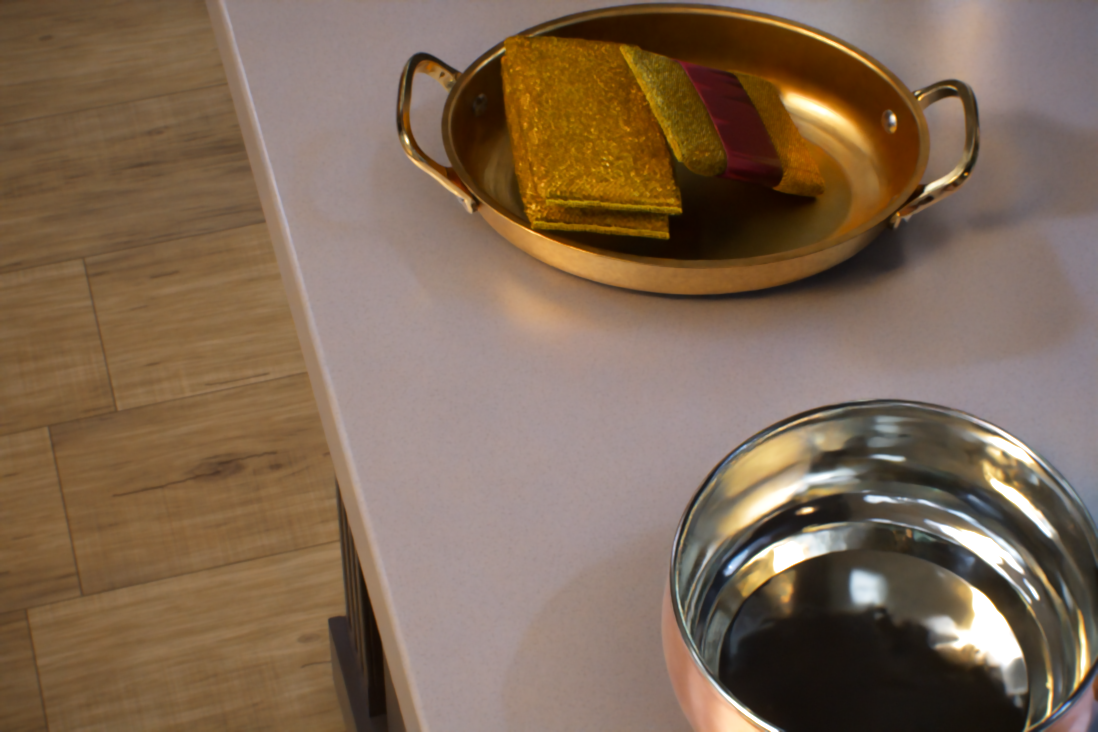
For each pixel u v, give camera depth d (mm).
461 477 940
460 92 1007
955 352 978
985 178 1031
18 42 2760
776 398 964
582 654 897
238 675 2303
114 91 2720
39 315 2541
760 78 1039
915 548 920
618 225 973
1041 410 963
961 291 996
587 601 909
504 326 982
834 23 1080
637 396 963
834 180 1028
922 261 1005
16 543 2382
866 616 906
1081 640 881
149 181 2647
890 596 911
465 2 1084
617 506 934
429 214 1014
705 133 980
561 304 989
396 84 1055
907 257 1006
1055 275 1002
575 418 957
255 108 1046
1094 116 1052
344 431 951
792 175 1004
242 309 2550
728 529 904
